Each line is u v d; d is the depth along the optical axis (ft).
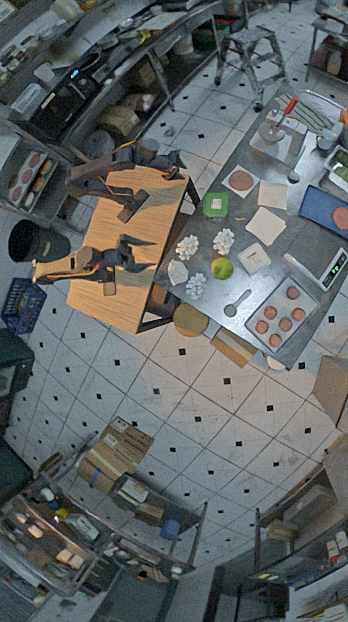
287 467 5.920
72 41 2.966
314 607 1.792
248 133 3.111
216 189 3.301
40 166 4.199
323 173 2.878
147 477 7.062
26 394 8.223
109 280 3.801
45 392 7.908
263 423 6.076
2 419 8.276
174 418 6.694
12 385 7.060
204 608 4.178
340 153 2.575
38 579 2.147
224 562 6.556
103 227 3.908
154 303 6.142
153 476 7.002
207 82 5.869
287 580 2.964
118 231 3.841
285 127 2.390
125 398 7.045
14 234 5.851
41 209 5.415
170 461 6.812
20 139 3.090
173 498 6.883
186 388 6.561
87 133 6.104
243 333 3.320
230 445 6.327
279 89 2.875
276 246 3.147
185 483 6.736
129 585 6.176
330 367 4.883
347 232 2.855
